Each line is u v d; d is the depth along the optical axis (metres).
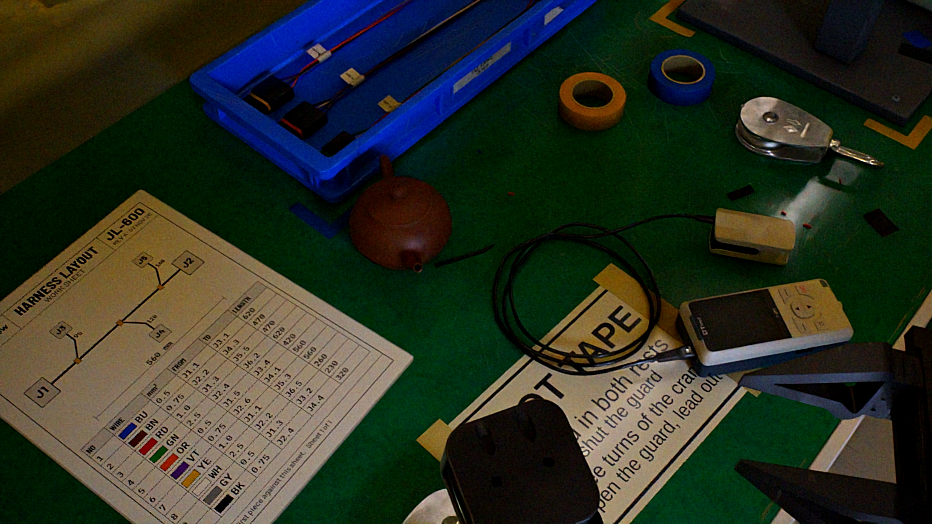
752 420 0.677
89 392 0.690
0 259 0.770
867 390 0.519
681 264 0.767
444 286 0.753
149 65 0.924
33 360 0.707
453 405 0.685
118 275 0.757
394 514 0.633
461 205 0.807
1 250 0.776
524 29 0.892
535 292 0.749
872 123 0.870
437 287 0.752
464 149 0.850
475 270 0.763
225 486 0.643
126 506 0.634
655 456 0.659
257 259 0.770
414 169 0.834
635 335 0.723
